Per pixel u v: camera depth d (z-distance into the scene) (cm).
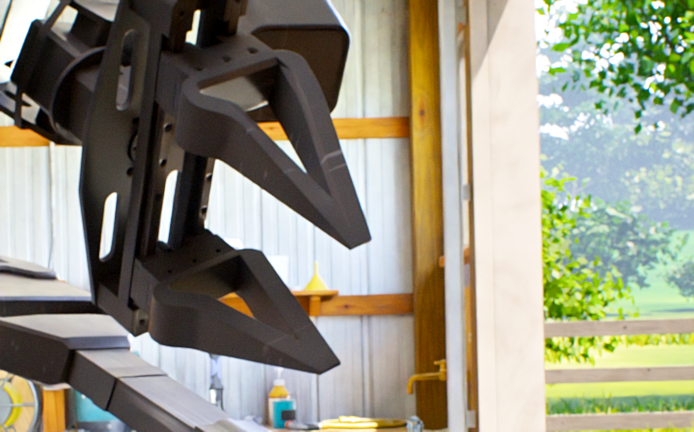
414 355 658.1
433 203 639.7
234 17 52.7
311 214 49.5
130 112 55.3
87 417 622.8
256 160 49.9
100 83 53.4
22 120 60.6
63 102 57.8
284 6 61.7
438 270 639.8
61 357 82.5
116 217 58.4
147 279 56.8
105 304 60.0
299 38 61.2
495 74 463.3
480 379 462.3
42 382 82.9
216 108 49.8
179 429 78.1
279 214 657.8
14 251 657.9
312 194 49.5
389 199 657.9
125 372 81.9
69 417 658.4
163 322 55.6
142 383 81.3
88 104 57.2
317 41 61.5
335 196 50.0
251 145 49.8
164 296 55.5
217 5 52.4
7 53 60.3
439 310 639.8
